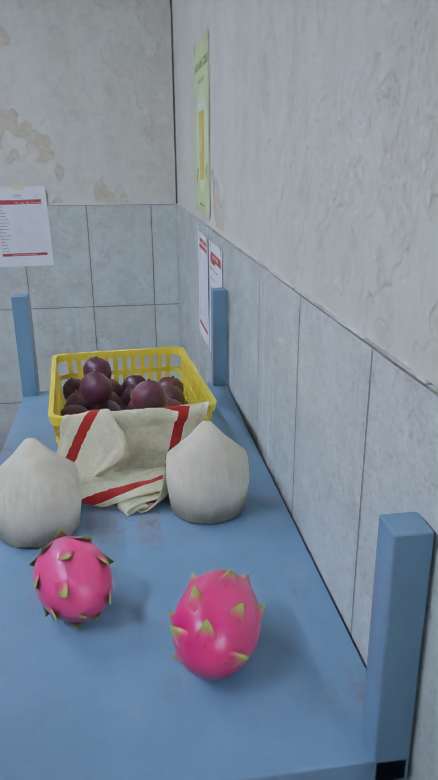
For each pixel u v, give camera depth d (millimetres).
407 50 511
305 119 788
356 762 551
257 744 566
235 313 1318
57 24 2282
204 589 634
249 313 1170
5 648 678
